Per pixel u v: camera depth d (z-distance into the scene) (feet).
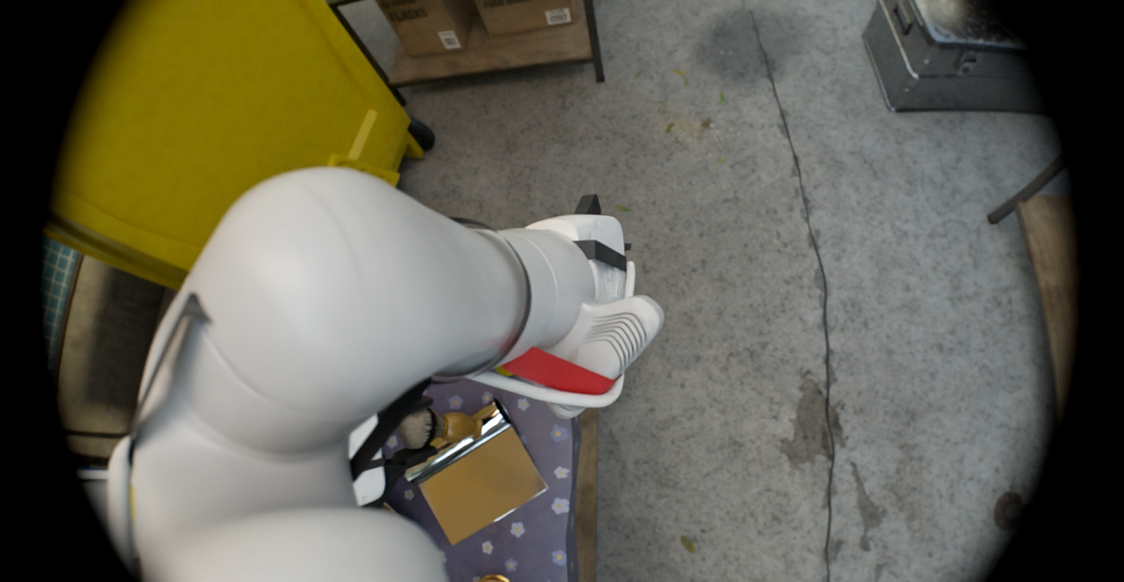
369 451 0.501
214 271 0.318
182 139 2.719
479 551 1.870
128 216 2.462
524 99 5.751
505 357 0.672
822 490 3.784
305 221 0.324
